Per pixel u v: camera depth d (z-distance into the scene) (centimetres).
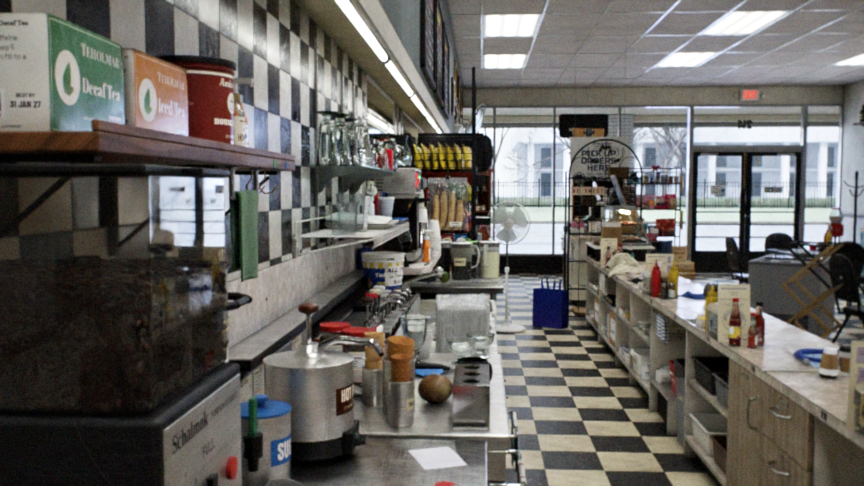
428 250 433.6
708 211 1396.5
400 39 336.7
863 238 1172.2
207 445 72.2
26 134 86.1
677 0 759.3
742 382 338.6
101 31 131.5
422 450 172.0
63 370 63.1
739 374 342.5
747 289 371.1
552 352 730.3
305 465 163.1
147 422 61.7
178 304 68.3
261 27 226.5
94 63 99.7
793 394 282.7
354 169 299.9
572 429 495.6
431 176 706.1
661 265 550.2
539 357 708.4
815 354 342.0
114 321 62.2
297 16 270.4
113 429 61.7
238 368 82.0
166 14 158.4
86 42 97.5
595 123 1386.8
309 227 290.9
